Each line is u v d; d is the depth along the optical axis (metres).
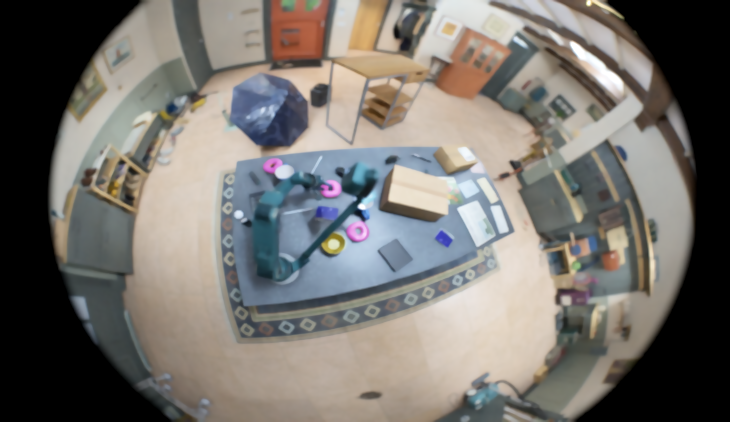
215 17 1.037
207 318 0.887
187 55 1.171
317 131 2.027
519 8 0.895
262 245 0.429
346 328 1.188
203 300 0.955
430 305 1.423
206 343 0.748
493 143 2.926
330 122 2.143
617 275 0.842
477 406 0.647
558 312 1.616
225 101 1.964
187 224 1.194
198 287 0.992
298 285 0.653
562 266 1.878
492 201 1.120
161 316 0.665
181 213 1.211
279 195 0.460
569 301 1.421
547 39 1.358
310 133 1.990
